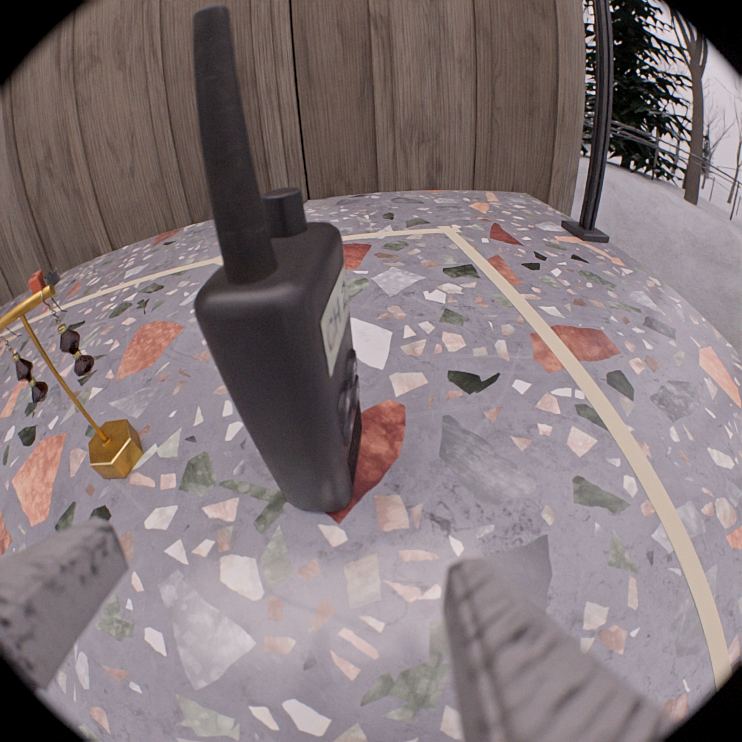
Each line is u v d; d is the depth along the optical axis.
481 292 0.288
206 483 0.160
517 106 0.612
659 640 0.074
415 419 0.188
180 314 0.291
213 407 0.201
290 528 0.143
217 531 0.140
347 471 0.134
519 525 0.137
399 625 0.108
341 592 0.120
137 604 0.105
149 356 0.245
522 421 0.182
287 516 0.148
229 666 0.091
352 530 0.142
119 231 0.638
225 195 0.060
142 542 0.131
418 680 0.089
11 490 0.136
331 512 0.149
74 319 0.320
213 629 0.103
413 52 0.504
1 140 0.282
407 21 0.442
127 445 0.160
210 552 0.132
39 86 0.254
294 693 0.085
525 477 0.155
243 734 0.066
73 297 0.379
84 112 0.388
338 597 0.119
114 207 0.591
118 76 0.367
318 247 0.090
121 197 0.582
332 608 0.115
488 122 0.638
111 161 0.511
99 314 0.317
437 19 0.440
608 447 0.162
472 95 0.591
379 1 0.394
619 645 0.081
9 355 0.281
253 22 0.385
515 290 0.290
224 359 0.083
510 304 0.272
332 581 0.124
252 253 0.071
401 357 0.227
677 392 0.185
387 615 0.112
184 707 0.070
